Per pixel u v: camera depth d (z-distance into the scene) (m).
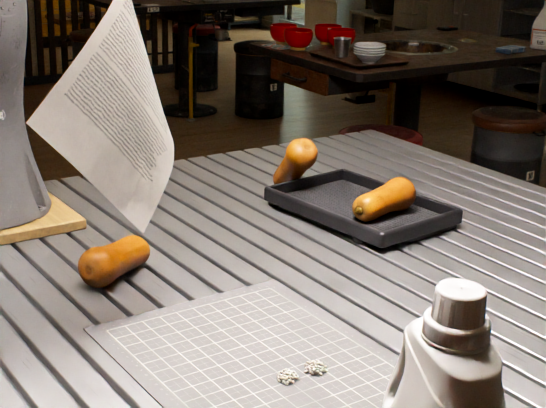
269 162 1.912
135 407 1.002
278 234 1.502
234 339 1.142
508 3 5.902
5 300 1.240
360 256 1.419
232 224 1.542
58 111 1.035
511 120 3.836
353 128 3.629
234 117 5.660
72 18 6.460
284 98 6.212
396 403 0.871
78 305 1.240
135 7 4.979
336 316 1.226
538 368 1.094
